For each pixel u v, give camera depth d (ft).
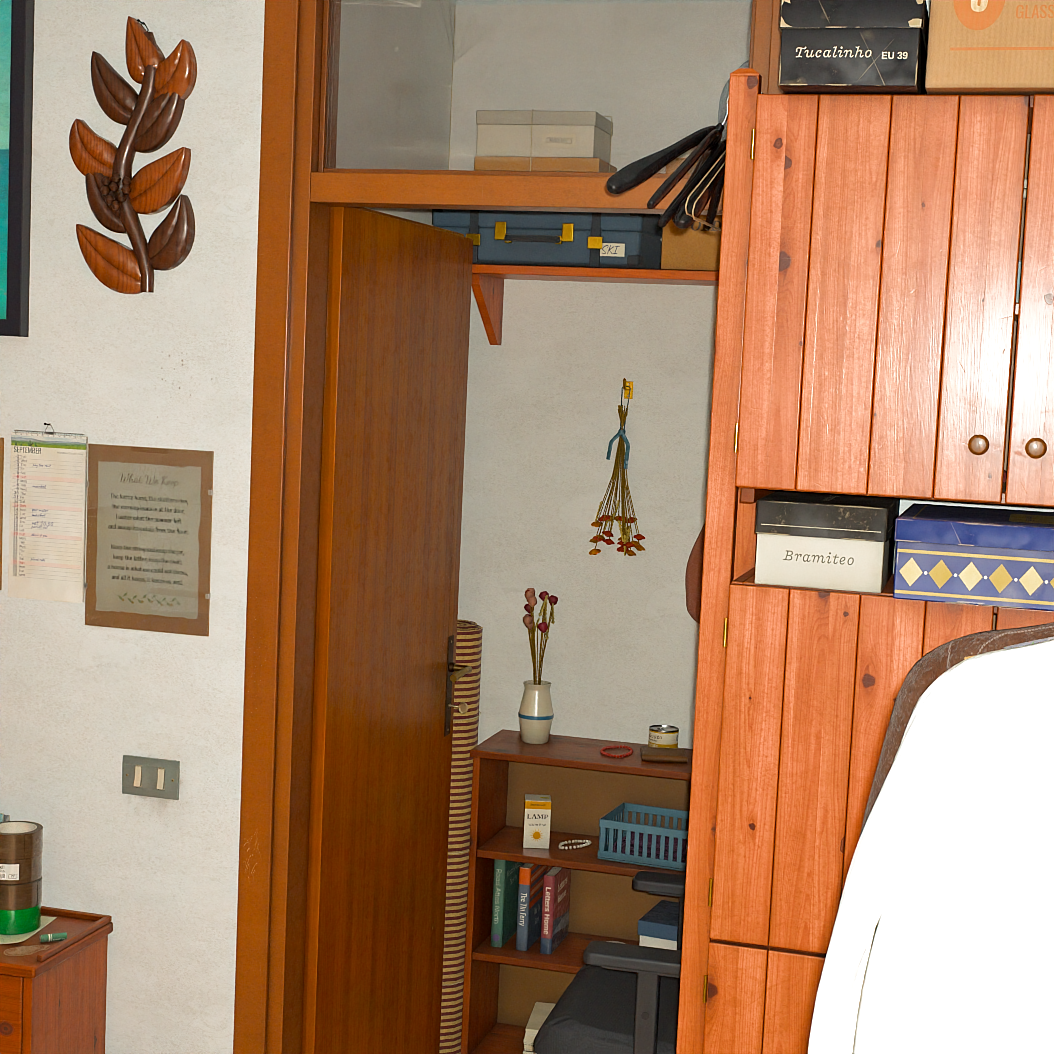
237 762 11.048
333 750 11.565
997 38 8.256
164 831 11.226
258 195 10.709
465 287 13.554
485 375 14.923
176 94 10.698
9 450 11.314
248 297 10.780
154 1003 11.344
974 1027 4.743
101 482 11.112
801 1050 9.036
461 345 13.558
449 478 13.502
